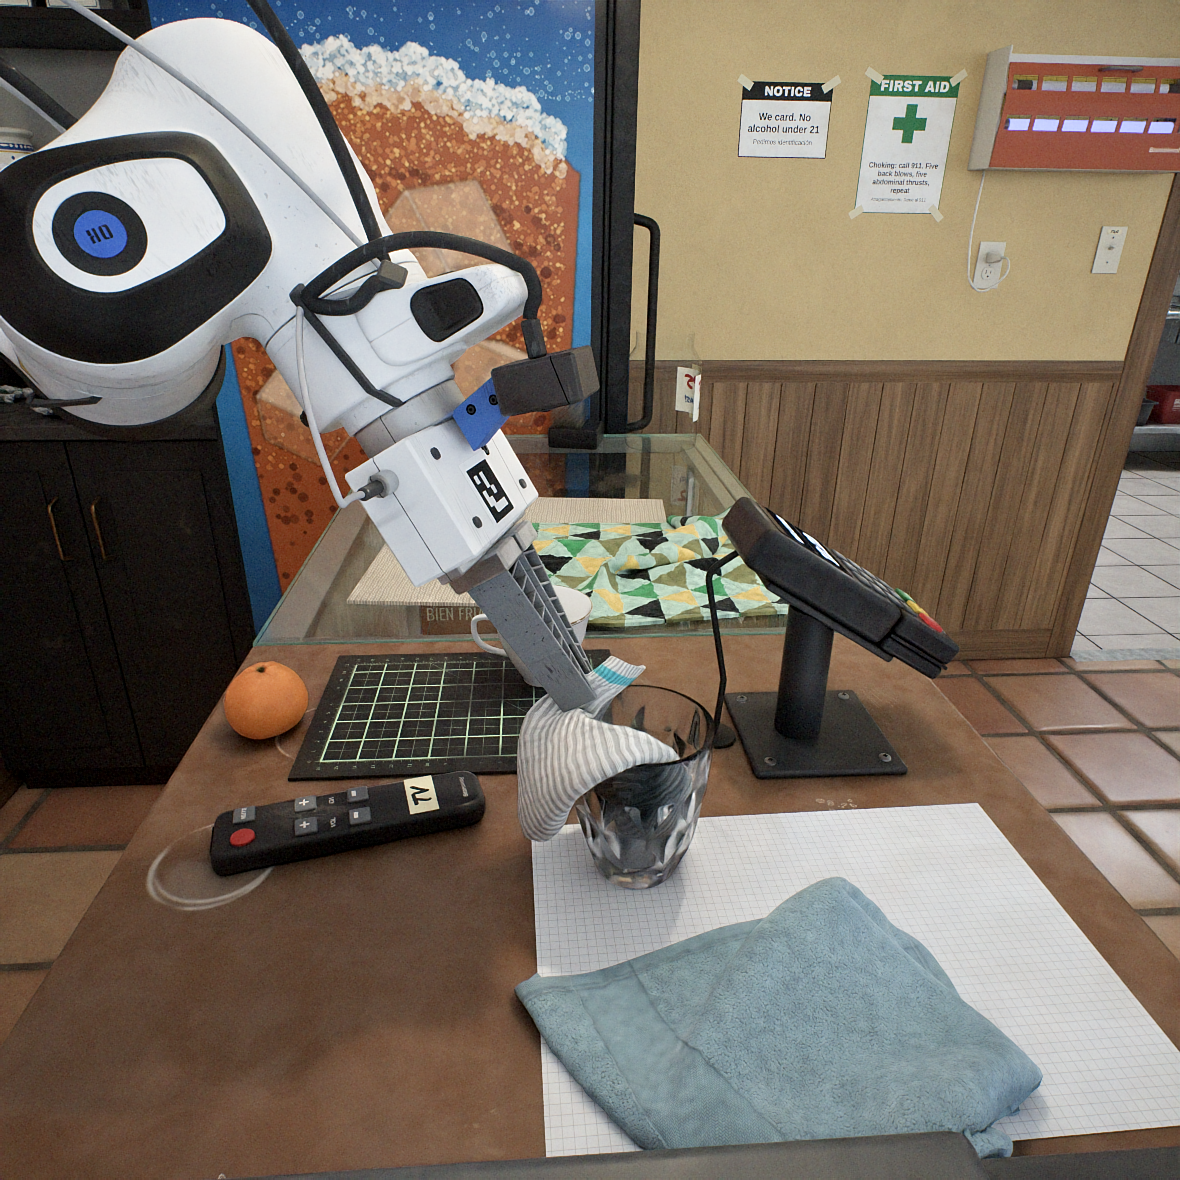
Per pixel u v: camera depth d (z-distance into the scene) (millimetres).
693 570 877
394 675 700
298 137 366
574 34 1267
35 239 315
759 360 2227
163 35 351
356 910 466
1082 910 473
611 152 1345
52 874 1749
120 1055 384
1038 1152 349
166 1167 340
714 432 2298
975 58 1972
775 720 627
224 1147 347
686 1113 341
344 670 707
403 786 541
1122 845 1873
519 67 1279
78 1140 349
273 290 372
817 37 1932
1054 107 1913
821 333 2211
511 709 654
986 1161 161
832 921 408
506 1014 407
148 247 329
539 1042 393
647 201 2049
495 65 1276
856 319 2203
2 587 1736
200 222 337
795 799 561
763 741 613
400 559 394
